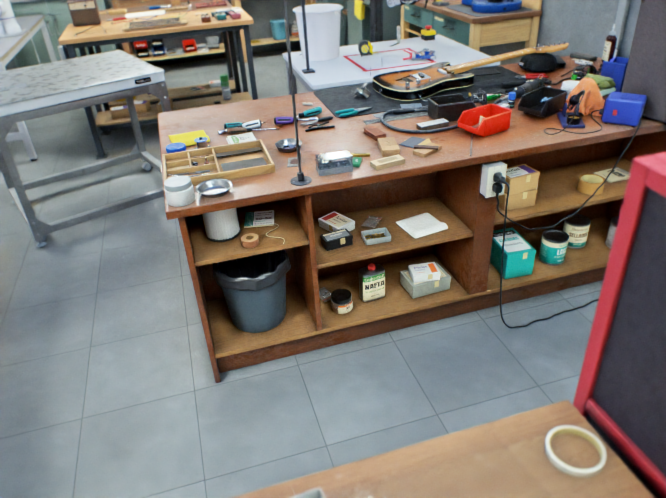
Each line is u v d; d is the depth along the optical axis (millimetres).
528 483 847
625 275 854
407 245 2063
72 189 3687
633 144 2470
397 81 2566
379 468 884
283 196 1766
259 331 2127
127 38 3809
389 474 874
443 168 1886
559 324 2288
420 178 2321
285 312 2202
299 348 2209
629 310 860
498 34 3497
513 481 852
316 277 1998
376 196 2303
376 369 2127
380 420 1918
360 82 2803
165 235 3095
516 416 956
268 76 5848
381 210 2304
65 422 1987
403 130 2130
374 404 1980
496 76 2700
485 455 894
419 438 1846
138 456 1846
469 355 2163
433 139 2058
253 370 2158
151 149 4231
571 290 2476
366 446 1830
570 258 2443
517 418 953
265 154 1983
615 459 874
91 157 4158
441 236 2104
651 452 874
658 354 820
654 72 2014
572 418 946
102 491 1741
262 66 6225
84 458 1851
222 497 1700
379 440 1847
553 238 2370
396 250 2053
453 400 1976
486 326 2302
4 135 2716
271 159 1903
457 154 1928
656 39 1972
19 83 2925
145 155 3823
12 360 2283
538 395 1974
